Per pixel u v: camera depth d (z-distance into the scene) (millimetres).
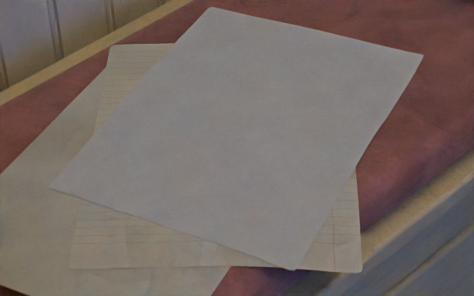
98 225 865
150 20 1165
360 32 1050
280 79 996
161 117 959
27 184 908
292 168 903
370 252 893
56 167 922
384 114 953
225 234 850
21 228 868
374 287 961
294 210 866
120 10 1171
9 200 894
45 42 1118
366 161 909
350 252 838
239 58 1024
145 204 880
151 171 909
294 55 1025
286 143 923
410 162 914
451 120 946
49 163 926
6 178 915
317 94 977
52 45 1126
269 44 1041
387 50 1022
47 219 875
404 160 911
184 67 1017
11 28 1082
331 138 925
